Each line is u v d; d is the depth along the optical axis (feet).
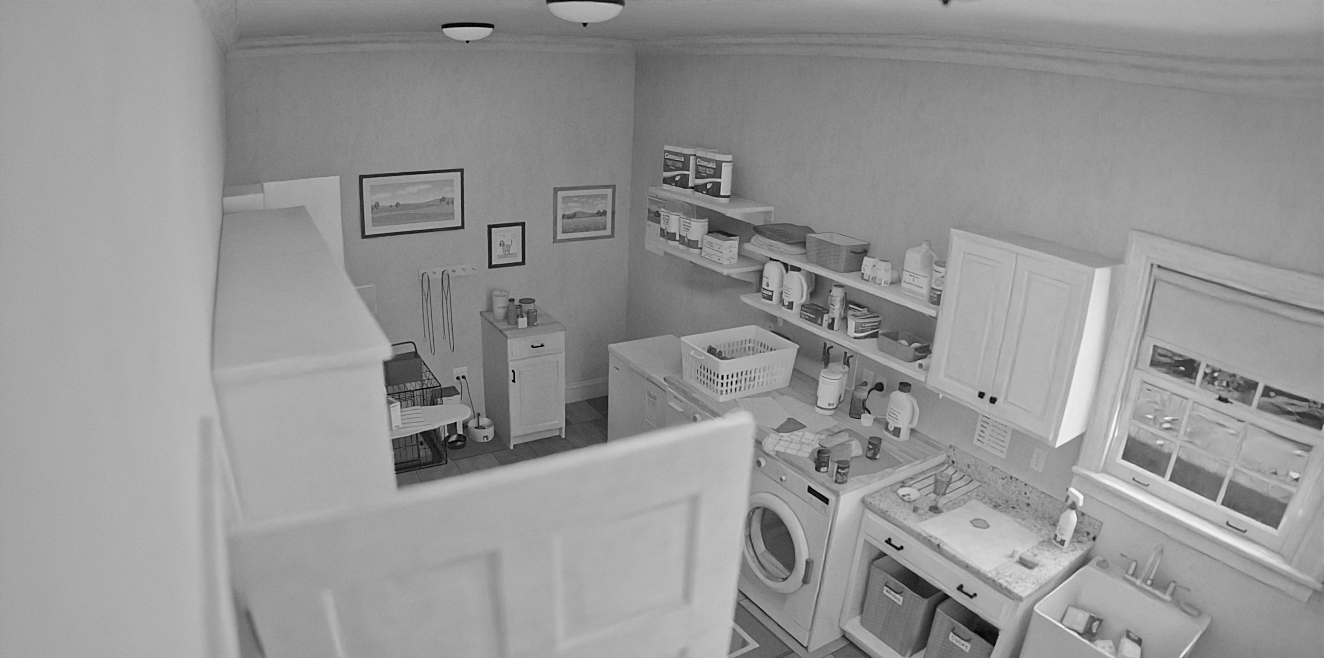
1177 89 7.494
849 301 13.290
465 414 12.872
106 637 0.937
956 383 10.122
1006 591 8.433
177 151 3.250
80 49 1.248
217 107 8.943
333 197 11.387
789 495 11.353
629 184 19.519
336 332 4.978
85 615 0.871
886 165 12.058
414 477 16.141
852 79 12.385
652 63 17.831
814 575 11.029
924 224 11.551
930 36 10.425
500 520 3.654
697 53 16.121
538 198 18.258
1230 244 7.228
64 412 0.961
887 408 12.022
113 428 1.281
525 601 3.898
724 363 12.824
